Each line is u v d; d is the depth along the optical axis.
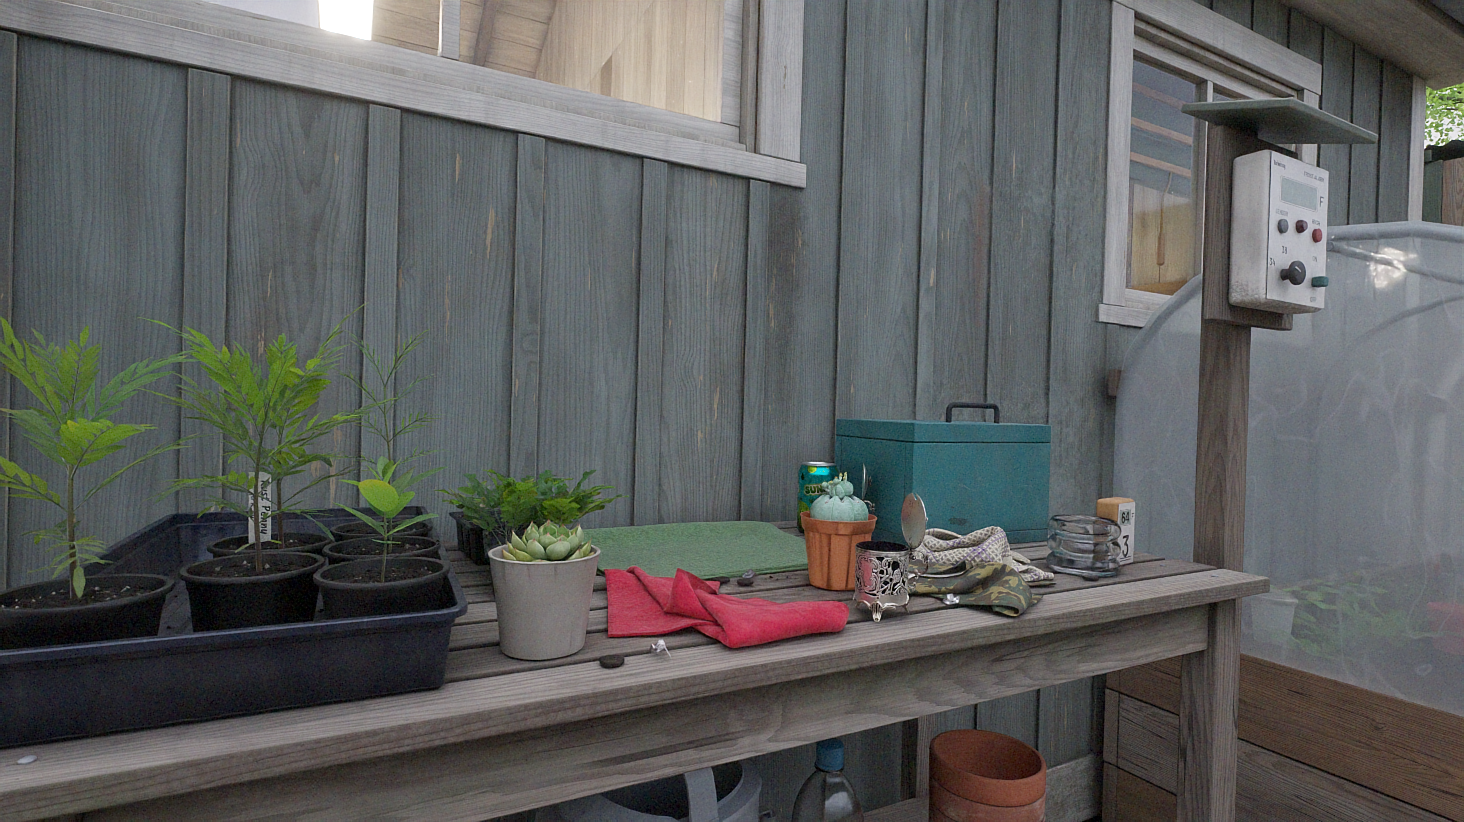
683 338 1.250
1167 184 2.143
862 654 0.633
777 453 1.344
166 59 0.900
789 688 0.629
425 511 0.931
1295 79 2.176
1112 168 1.777
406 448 1.045
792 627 0.633
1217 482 1.032
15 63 0.835
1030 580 0.873
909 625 0.699
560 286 1.146
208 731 0.441
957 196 1.547
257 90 0.952
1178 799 0.963
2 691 0.408
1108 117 1.770
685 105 2.172
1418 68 2.522
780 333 1.342
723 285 1.284
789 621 0.633
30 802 0.376
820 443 1.391
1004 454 1.138
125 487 0.895
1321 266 1.003
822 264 1.385
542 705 0.501
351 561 0.554
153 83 0.900
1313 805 1.366
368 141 1.008
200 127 0.917
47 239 0.856
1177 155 2.201
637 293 1.207
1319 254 0.999
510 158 1.106
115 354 0.888
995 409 1.165
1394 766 1.262
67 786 0.382
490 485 1.013
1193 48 1.959
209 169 0.922
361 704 0.486
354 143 1.007
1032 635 0.738
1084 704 1.781
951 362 1.549
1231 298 0.970
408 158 1.039
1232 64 2.049
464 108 1.065
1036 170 1.662
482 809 0.508
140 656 0.431
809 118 1.364
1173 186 2.163
